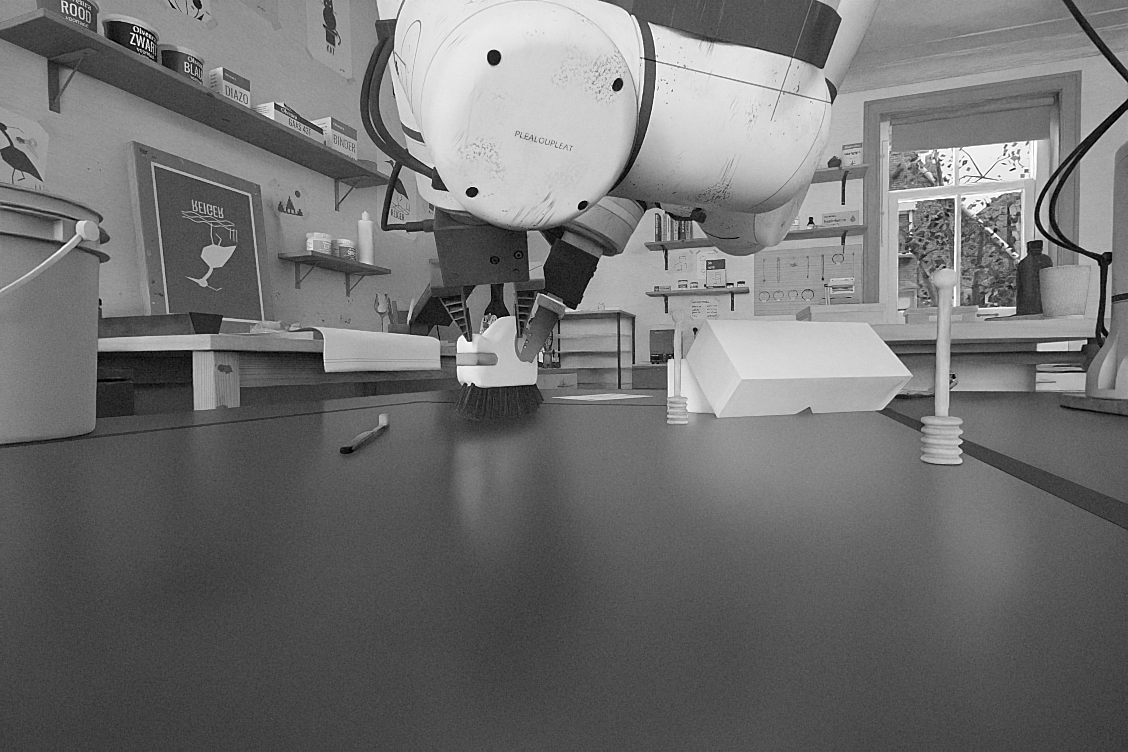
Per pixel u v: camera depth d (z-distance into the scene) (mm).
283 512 231
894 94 3821
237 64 1867
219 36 1806
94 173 1473
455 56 233
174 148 1670
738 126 324
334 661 114
